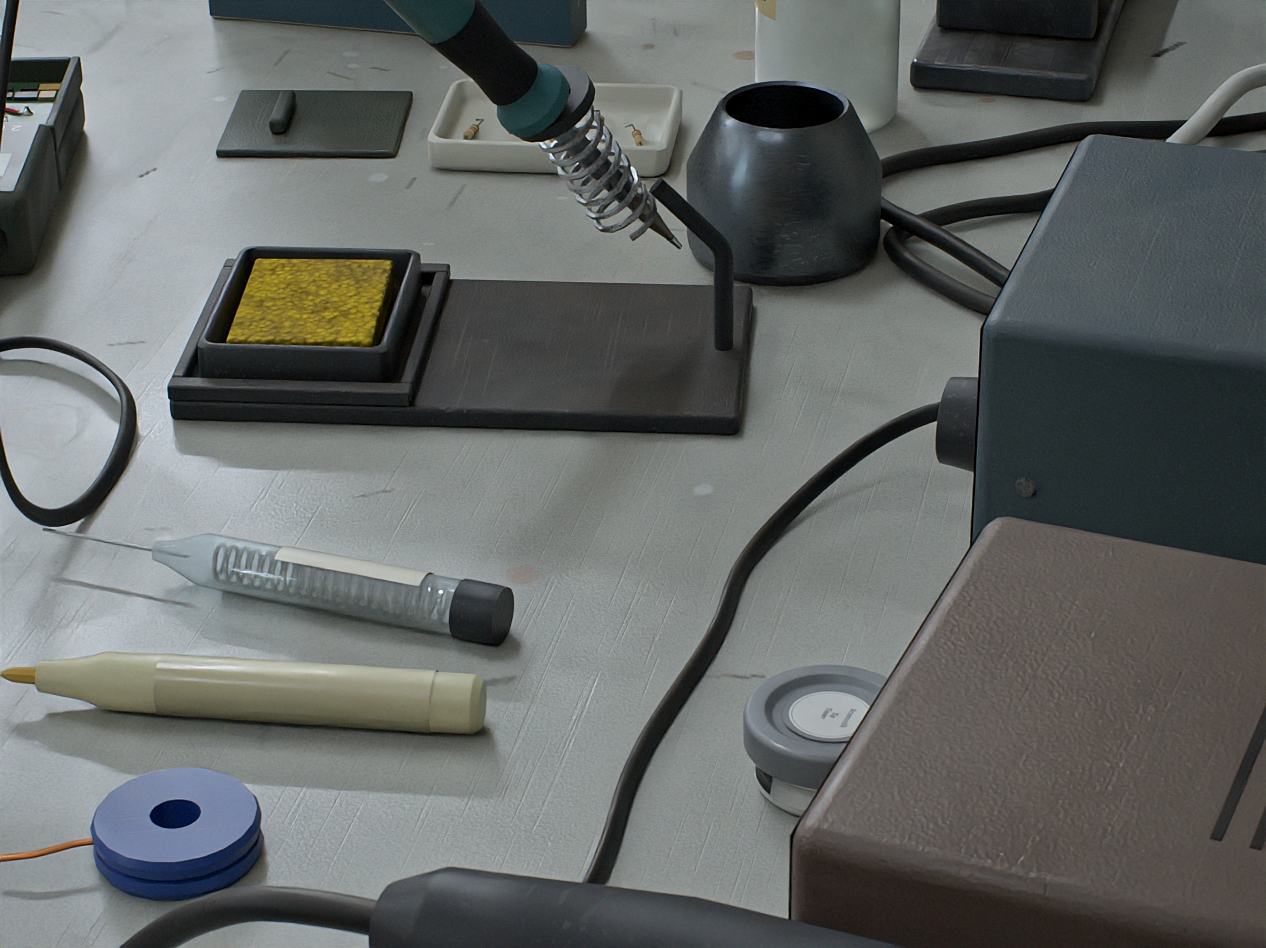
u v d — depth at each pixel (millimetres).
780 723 722
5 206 975
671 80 1133
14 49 1170
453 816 723
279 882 701
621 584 815
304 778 737
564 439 887
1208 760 529
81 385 922
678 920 499
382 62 1153
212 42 1174
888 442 863
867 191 972
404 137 1089
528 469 872
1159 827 512
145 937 554
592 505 853
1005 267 965
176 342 946
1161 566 587
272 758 745
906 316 956
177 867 690
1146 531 760
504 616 789
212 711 754
